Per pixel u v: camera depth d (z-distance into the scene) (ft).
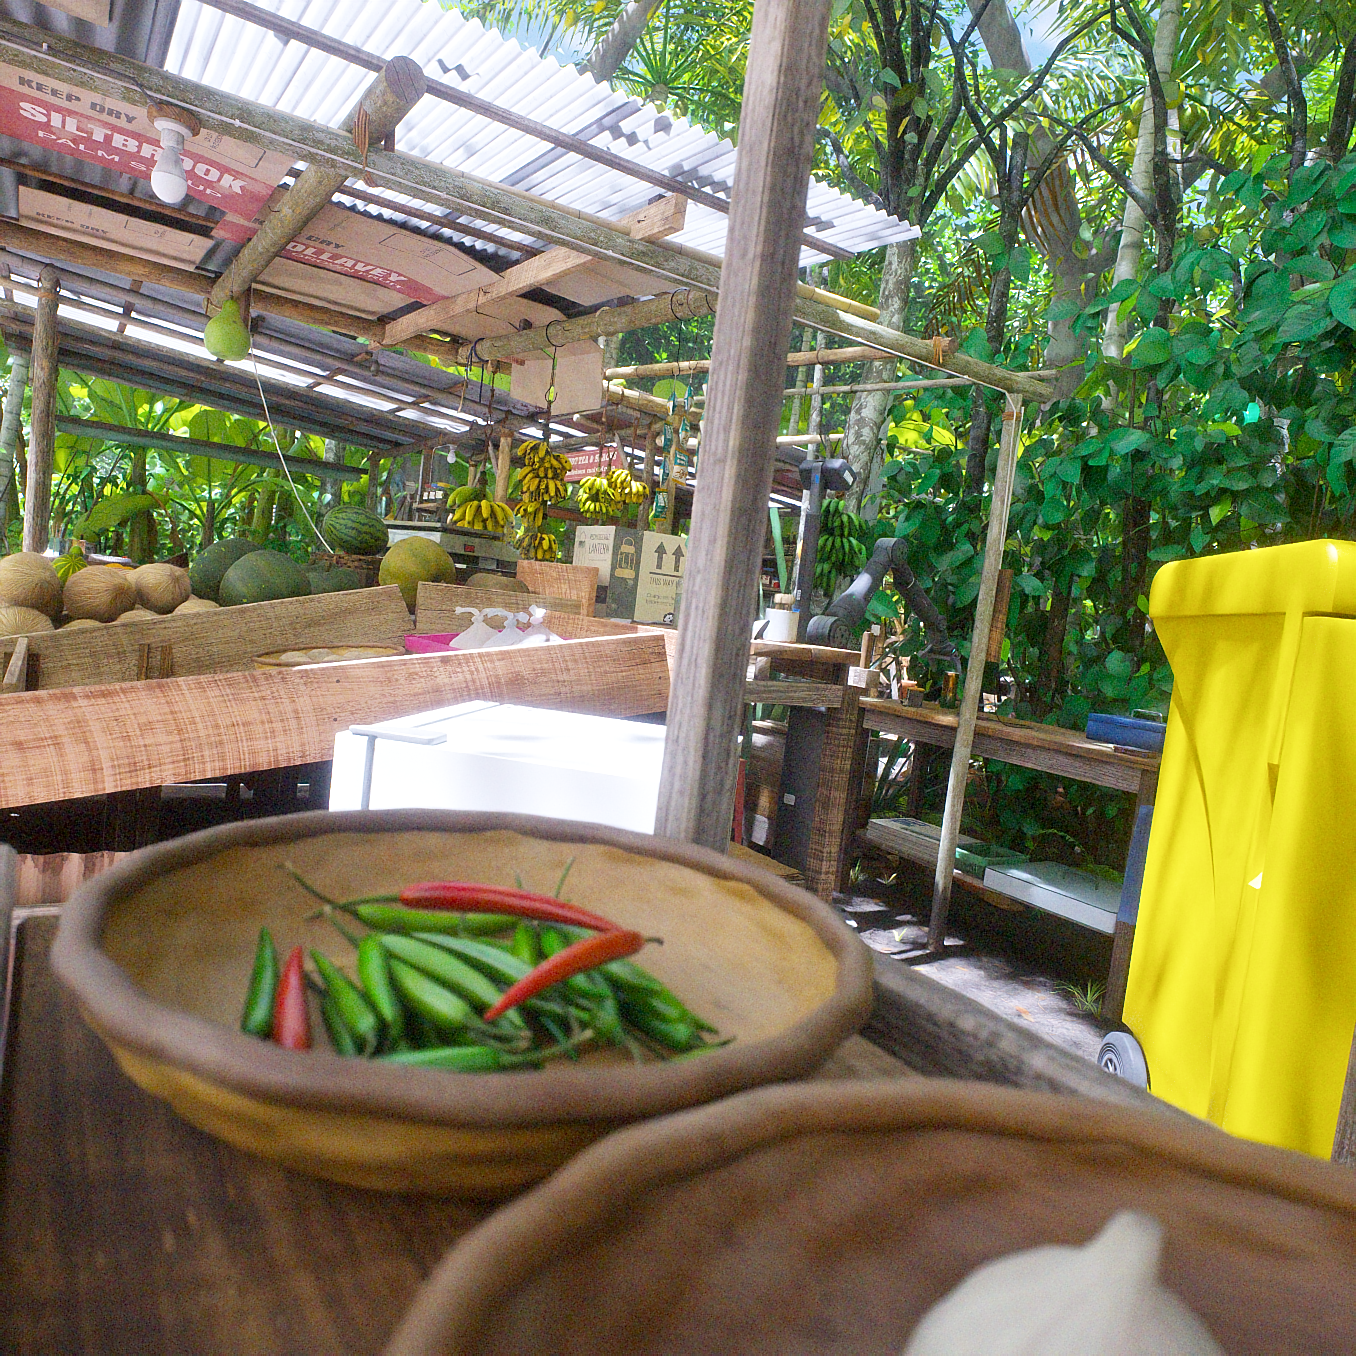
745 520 1.664
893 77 14.598
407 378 19.516
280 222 8.655
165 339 20.095
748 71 1.660
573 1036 1.059
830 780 7.016
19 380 27.812
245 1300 0.652
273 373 21.342
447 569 8.398
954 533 15.872
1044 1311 0.505
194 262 12.021
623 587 8.540
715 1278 0.620
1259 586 5.997
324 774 8.578
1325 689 5.352
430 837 1.405
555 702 5.685
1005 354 15.913
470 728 4.202
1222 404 11.058
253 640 6.903
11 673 4.579
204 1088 0.688
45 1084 0.878
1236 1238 0.689
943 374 13.076
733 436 1.636
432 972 1.018
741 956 1.237
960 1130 0.729
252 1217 0.734
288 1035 0.916
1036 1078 0.998
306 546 32.247
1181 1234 0.700
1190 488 11.534
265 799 10.876
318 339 17.619
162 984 0.989
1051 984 9.936
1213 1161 0.697
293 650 6.926
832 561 12.655
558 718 4.880
